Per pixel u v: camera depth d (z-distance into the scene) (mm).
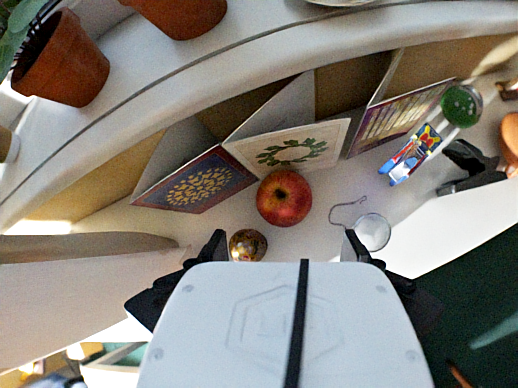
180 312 77
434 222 278
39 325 87
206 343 63
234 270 102
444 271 852
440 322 812
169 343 62
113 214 367
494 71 289
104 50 190
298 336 61
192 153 252
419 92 169
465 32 137
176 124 205
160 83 162
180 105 158
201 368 54
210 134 266
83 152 168
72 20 114
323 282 93
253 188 329
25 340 76
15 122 221
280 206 252
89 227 376
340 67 222
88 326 129
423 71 260
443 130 294
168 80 161
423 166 292
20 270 80
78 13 155
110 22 187
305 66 157
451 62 245
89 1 150
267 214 259
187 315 75
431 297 101
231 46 159
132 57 176
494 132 276
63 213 329
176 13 129
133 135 167
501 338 715
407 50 209
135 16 191
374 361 54
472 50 219
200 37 163
